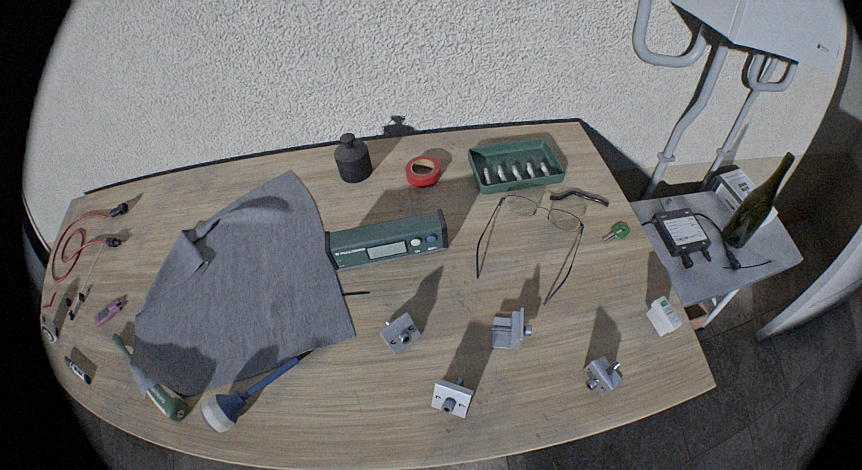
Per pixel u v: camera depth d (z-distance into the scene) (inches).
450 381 14.89
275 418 13.34
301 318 16.81
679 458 32.27
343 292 17.96
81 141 20.91
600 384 13.79
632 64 26.08
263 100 23.95
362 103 25.85
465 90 26.38
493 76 25.76
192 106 22.73
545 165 23.66
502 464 34.58
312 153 25.76
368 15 20.88
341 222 21.18
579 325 16.53
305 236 20.37
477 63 24.77
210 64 20.73
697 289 27.83
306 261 19.17
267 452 12.19
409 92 25.81
